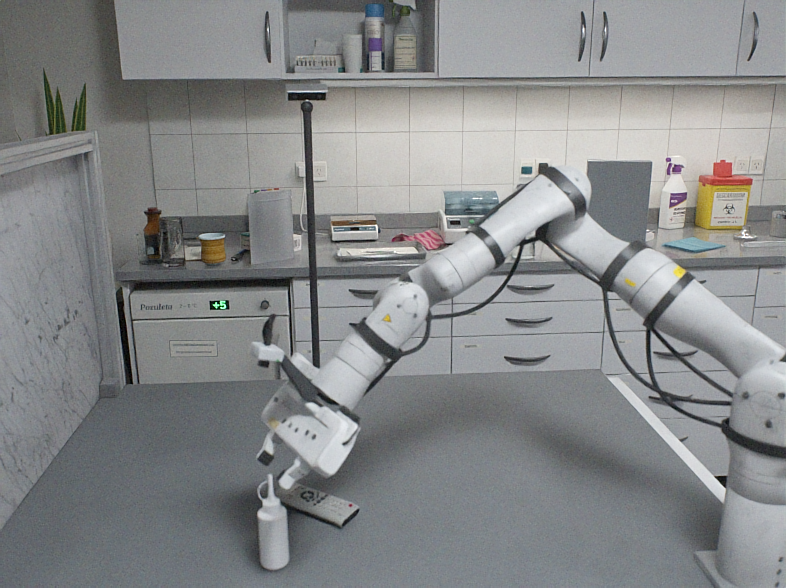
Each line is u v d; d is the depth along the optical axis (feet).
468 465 4.599
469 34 7.614
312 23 8.447
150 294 7.276
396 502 4.197
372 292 7.341
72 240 5.133
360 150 8.901
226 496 4.269
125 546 3.812
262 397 5.616
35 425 4.445
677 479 4.422
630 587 3.480
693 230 8.893
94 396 5.502
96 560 3.701
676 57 7.838
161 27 7.373
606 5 7.637
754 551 3.319
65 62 8.402
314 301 5.634
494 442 4.891
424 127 8.882
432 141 8.936
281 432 3.439
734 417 3.272
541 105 8.915
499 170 9.096
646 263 3.484
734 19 7.774
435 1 7.562
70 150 4.787
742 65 7.914
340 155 8.899
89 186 5.332
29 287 4.410
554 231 3.807
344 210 9.089
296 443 3.304
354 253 7.763
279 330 7.475
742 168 9.291
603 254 3.679
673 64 7.856
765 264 7.587
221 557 3.719
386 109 8.790
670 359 7.914
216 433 5.041
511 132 8.978
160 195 8.870
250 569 3.625
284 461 4.661
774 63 7.934
